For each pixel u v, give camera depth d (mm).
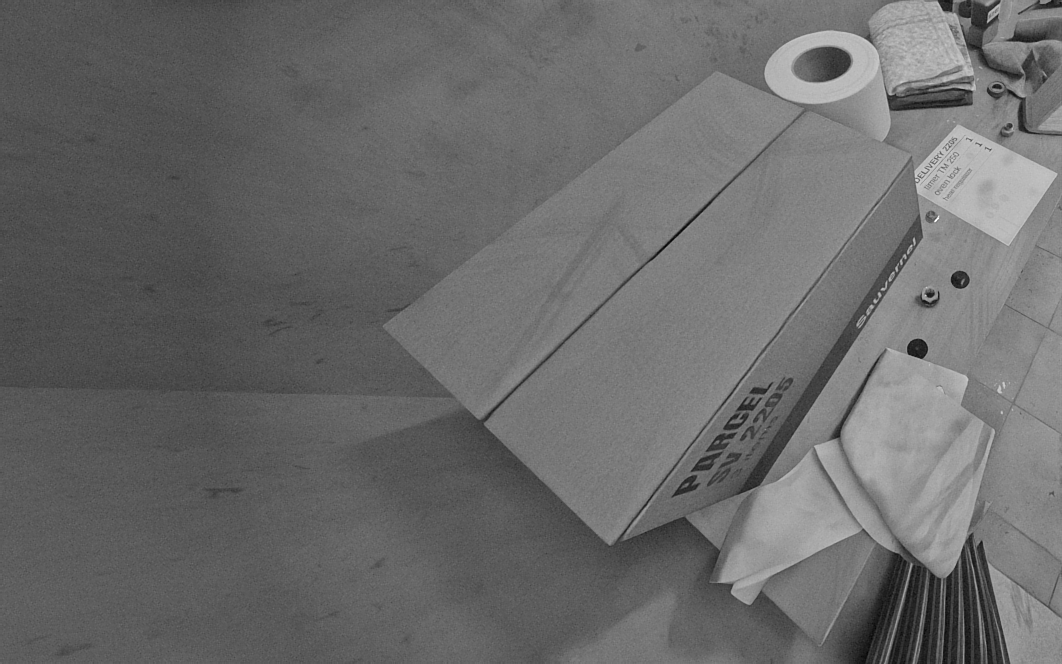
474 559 253
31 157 176
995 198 469
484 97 295
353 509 237
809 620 278
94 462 189
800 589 287
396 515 248
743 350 223
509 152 323
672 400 209
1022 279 1331
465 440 334
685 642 288
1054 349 1207
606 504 185
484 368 218
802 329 260
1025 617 893
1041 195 471
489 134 307
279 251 247
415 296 313
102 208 195
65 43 172
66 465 183
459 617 220
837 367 367
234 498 208
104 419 206
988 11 565
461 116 289
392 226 284
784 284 244
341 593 200
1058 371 1173
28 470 174
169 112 198
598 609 272
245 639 168
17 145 173
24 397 195
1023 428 1094
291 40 217
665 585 323
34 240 185
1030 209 460
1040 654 861
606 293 241
